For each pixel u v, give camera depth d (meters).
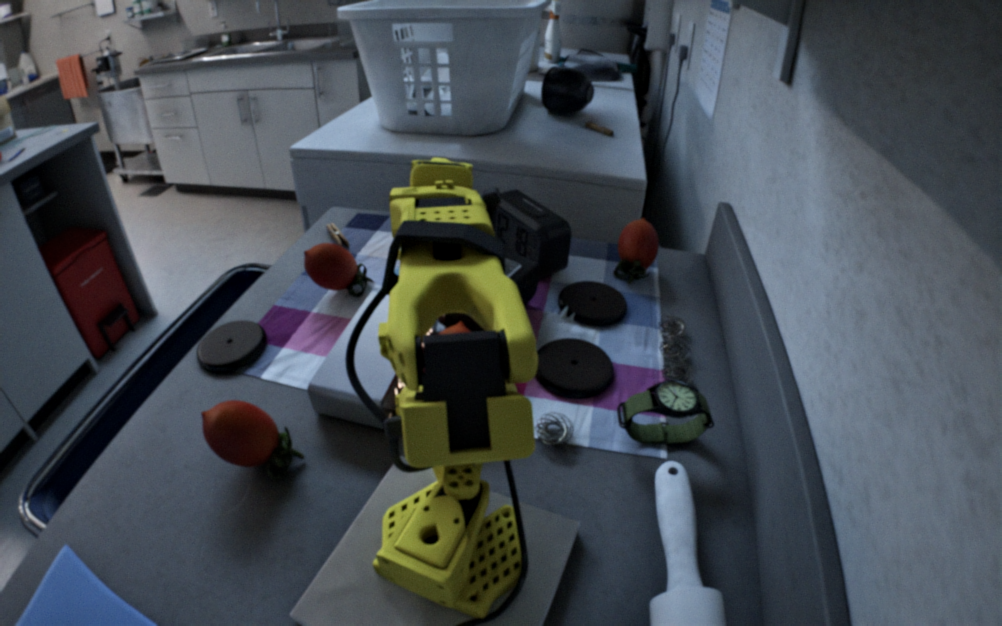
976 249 0.182
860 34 0.302
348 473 0.416
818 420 0.335
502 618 0.305
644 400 0.425
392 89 0.898
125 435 0.428
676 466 0.384
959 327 0.191
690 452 0.436
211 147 2.749
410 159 0.869
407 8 0.764
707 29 0.892
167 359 0.718
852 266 0.316
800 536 0.287
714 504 0.390
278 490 0.397
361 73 2.343
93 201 1.690
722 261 0.617
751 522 0.373
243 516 0.373
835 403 0.313
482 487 0.326
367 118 1.052
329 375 0.456
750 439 0.424
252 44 2.763
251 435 0.380
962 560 0.150
